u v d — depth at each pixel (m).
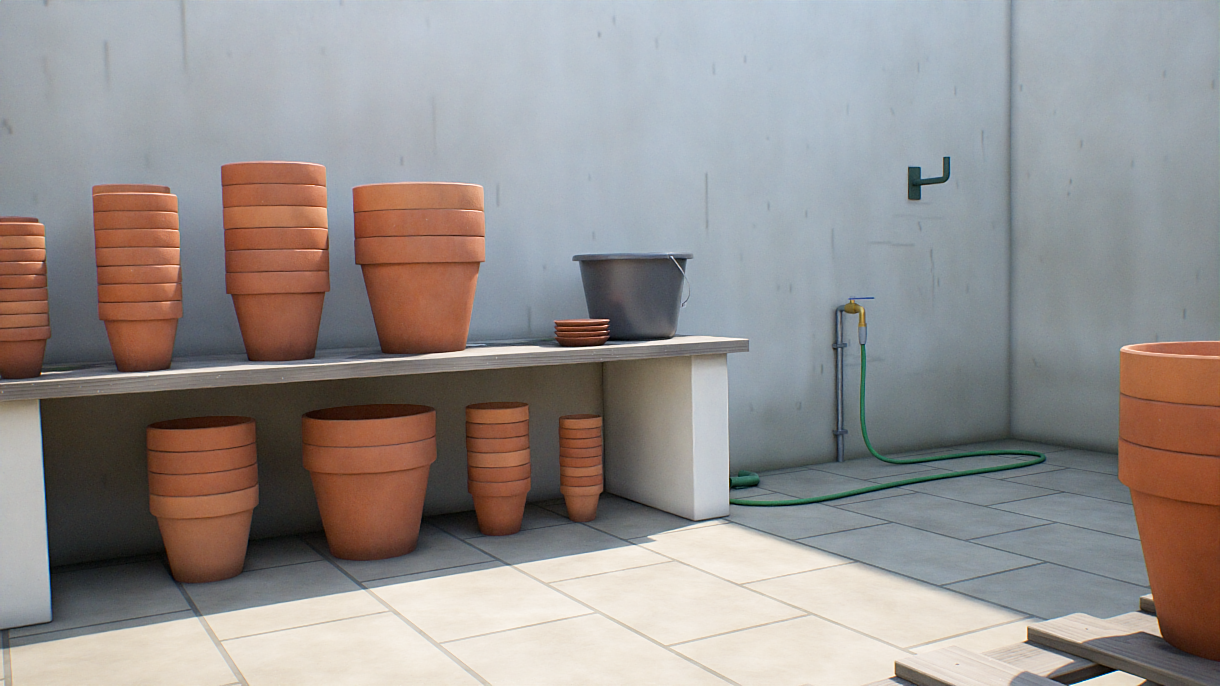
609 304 3.049
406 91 3.095
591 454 3.035
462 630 2.144
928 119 4.099
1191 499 1.448
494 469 2.877
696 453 3.028
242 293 2.545
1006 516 3.019
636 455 3.292
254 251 2.526
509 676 1.892
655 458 3.199
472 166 3.204
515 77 3.259
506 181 3.260
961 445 4.234
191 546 2.500
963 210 4.212
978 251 4.263
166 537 2.520
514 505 2.915
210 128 2.839
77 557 2.730
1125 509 3.073
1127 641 1.580
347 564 2.662
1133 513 3.022
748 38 3.673
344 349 2.971
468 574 2.548
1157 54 3.770
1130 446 1.542
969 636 2.045
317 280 2.599
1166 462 1.475
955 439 4.247
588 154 3.392
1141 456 1.516
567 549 2.761
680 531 2.927
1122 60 3.886
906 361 4.100
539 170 3.312
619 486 3.392
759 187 3.724
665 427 3.142
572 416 3.127
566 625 2.161
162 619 2.257
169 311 2.372
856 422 3.990
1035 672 1.527
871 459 3.970
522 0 3.258
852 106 3.912
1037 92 4.203
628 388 3.313
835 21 3.855
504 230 3.264
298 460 2.992
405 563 2.659
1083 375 4.092
